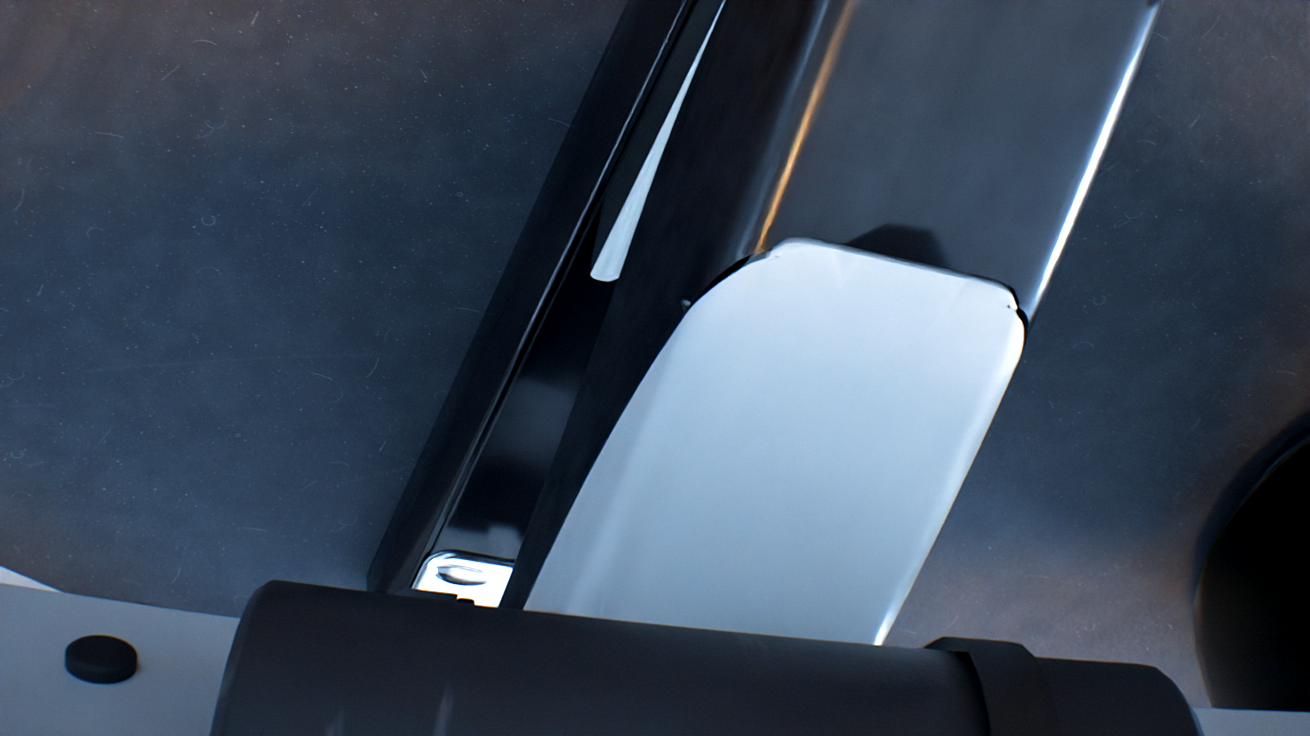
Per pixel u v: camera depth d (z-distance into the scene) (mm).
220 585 279
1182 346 268
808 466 189
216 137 235
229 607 282
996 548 288
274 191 240
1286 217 257
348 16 227
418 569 263
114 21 225
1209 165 250
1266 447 282
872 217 182
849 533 193
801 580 194
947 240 184
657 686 138
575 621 148
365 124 236
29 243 241
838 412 188
